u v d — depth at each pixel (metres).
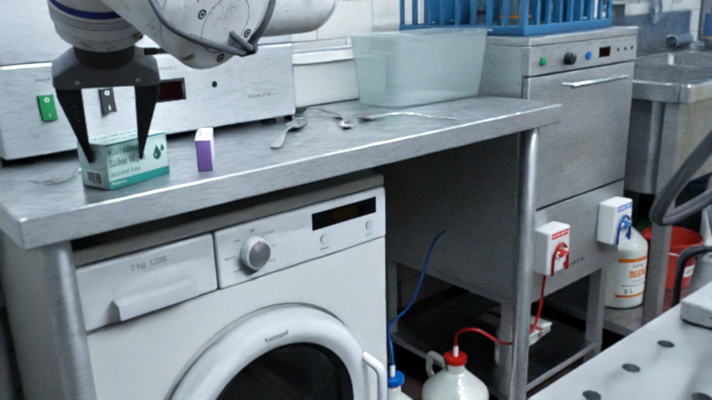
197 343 1.054
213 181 0.898
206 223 1.017
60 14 0.652
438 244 1.819
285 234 1.116
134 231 0.970
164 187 0.858
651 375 0.470
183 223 0.998
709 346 0.505
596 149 1.730
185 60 0.567
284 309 1.134
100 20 0.651
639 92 1.827
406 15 1.970
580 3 1.652
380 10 1.902
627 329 2.035
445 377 1.634
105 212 0.811
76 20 0.650
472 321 2.151
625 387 0.456
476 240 1.707
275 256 1.112
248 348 1.063
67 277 0.825
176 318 1.020
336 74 1.479
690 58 2.691
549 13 1.567
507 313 1.687
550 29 1.581
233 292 1.078
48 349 1.108
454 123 1.217
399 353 2.245
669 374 0.470
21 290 1.180
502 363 1.738
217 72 1.154
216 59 0.592
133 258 0.950
